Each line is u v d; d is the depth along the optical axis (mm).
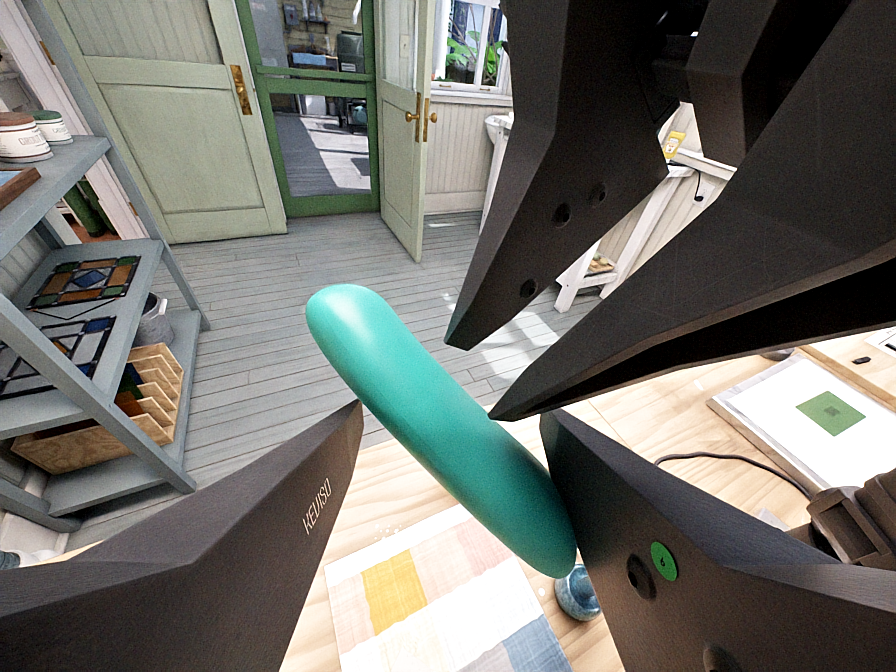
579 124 70
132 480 989
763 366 612
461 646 282
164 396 1107
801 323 60
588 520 69
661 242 1952
